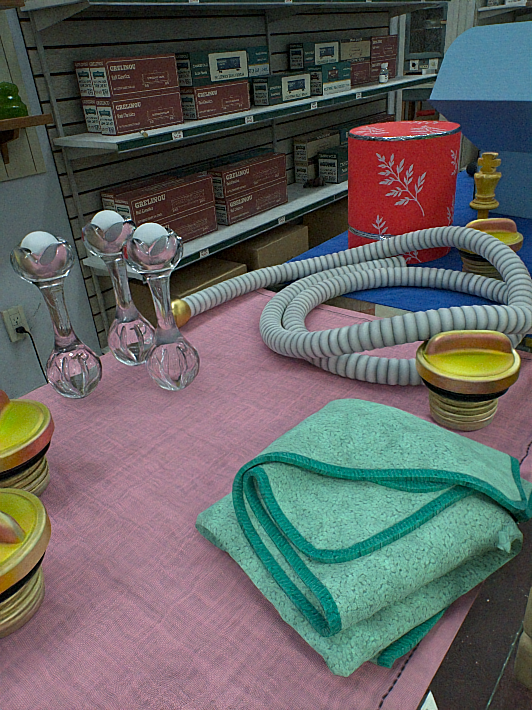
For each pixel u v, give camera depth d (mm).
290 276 500
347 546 199
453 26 4167
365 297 466
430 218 504
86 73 1841
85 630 212
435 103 555
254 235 2291
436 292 464
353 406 262
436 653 195
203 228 2223
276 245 2442
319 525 211
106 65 1727
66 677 197
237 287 466
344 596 183
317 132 2988
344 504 218
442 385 283
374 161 489
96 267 2041
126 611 218
